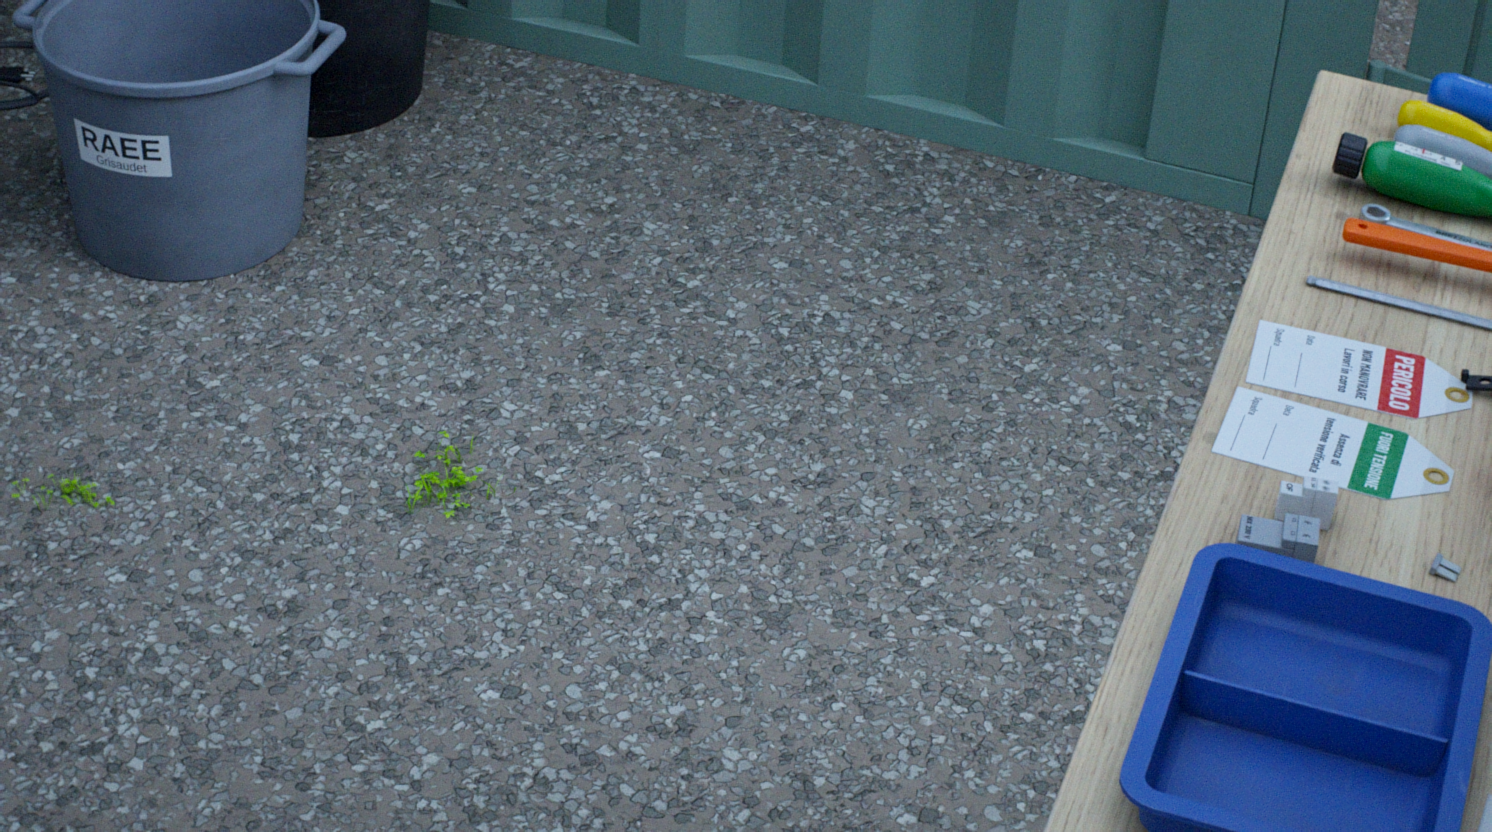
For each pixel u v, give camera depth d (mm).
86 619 2565
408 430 2874
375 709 2482
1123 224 3349
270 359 2976
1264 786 1226
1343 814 1211
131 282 3099
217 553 2669
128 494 2744
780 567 2706
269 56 3239
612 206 3311
